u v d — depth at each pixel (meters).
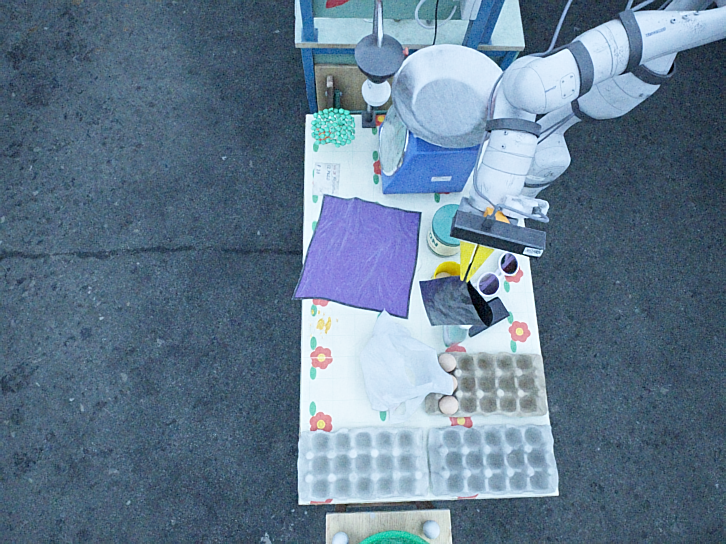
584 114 0.834
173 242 1.913
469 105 1.050
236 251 1.915
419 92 1.054
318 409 1.084
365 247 1.202
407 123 0.983
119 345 1.785
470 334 1.131
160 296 1.847
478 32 1.188
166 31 2.211
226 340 1.809
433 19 1.235
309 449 1.019
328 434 1.041
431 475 1.040
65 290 1.836
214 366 1.779
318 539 1.627
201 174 2.007
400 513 1.246
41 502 1.621
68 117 2.056
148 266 1.880
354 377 1.108
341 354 1.122
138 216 1.939
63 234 1.902
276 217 1.966
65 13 2.214
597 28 0.606
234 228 1.943
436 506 1.675
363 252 1.197
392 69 0.841
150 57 2.165
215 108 2.103
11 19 2.190
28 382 1.732
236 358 1.792
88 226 1.916
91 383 1.741
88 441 1.684
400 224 1.220
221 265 1.895
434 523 1.202
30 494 1.626
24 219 1.912
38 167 1.981
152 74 2.139
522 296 1.185
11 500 1.618
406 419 1.063
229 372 1.775
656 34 0.589
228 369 1.778
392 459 1.037
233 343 1.807
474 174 0.687
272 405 1.748
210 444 1.699
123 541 1.598
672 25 0.585
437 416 1.091
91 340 1.786
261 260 1.908
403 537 1.141
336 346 1.127
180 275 1.875
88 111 2.069
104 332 1.797
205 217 1.951
